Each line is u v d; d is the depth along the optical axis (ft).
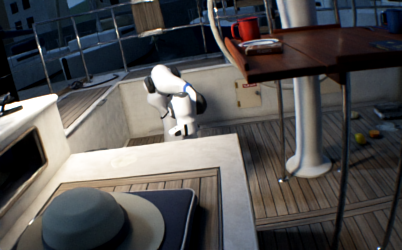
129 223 2.176
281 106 4.538
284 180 4.907
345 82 2.125
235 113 7.992
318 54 2.384
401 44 2.037
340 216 2.669
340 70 1.993
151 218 2.220
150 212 2.295
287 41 3.288
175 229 2.088
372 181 4.059
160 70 5.597
